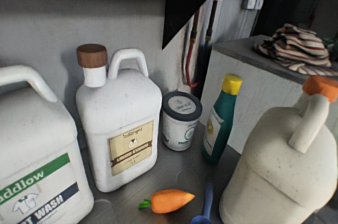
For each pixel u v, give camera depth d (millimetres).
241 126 699
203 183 439
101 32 452
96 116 279
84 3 396
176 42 674
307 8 1566
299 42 555
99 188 378
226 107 403
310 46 530
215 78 742
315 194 214
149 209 373
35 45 366
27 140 203
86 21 415
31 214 244
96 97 289
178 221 360
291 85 522
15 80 211
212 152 463
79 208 320
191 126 467
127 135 336
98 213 355
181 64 757
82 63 266
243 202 304
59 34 387
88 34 431
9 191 208
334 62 676
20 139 199
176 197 357
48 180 244
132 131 340
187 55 707
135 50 323
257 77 597
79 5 391
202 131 604
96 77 285
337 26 1771
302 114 276
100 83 295
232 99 396
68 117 242
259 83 597
